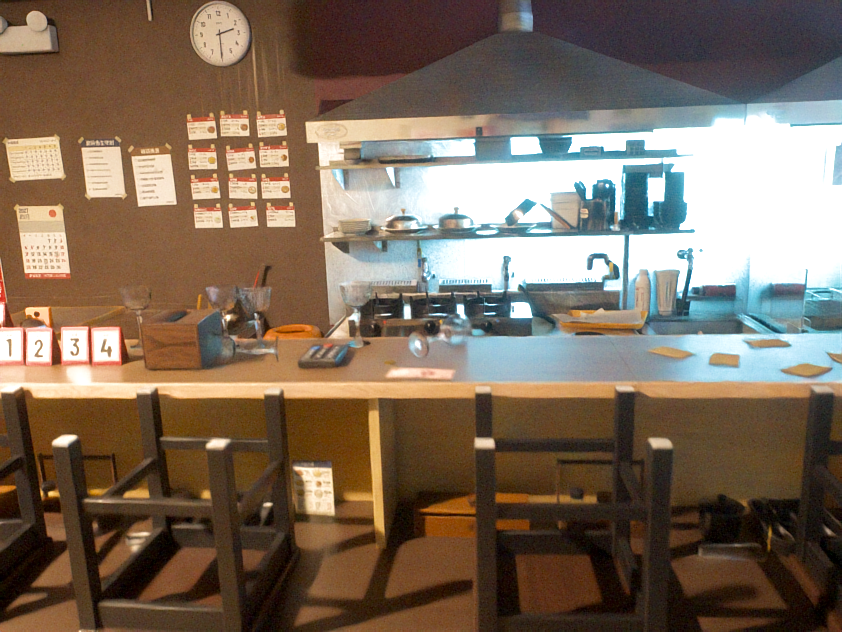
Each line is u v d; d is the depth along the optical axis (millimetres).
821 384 1386
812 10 3188
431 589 1434
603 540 1463
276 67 3473
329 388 1488
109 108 3598
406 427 1770
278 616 1364
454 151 3476
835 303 3236
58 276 3824
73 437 1232
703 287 3418
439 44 3376
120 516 1784
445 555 1556
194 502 1214
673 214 3165
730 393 1407
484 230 3419
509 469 1767
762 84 3276
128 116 3598
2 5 3537
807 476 1384
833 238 3392
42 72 3591
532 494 1776
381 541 1589
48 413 1859
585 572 1415
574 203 3336
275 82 3489
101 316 2287
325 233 3629
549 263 3551
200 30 3450
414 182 3528
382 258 3628
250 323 3595
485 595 1191
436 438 1768
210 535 1545
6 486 1818
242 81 3504
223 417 1813
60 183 3710
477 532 1167
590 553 1472
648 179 3291
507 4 2939
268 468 1438
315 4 3391
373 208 3576
